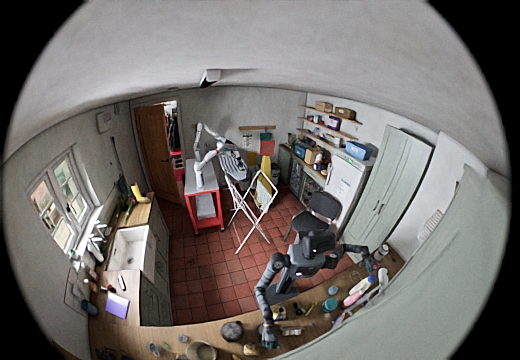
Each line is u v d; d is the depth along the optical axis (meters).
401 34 0.061
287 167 3.546
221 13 0.118
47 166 0.457
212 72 0.628
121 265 1.205
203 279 1.880
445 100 0.139
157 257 1.575
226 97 2.694
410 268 0.356
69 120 0.631
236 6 0.102
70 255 0.645
